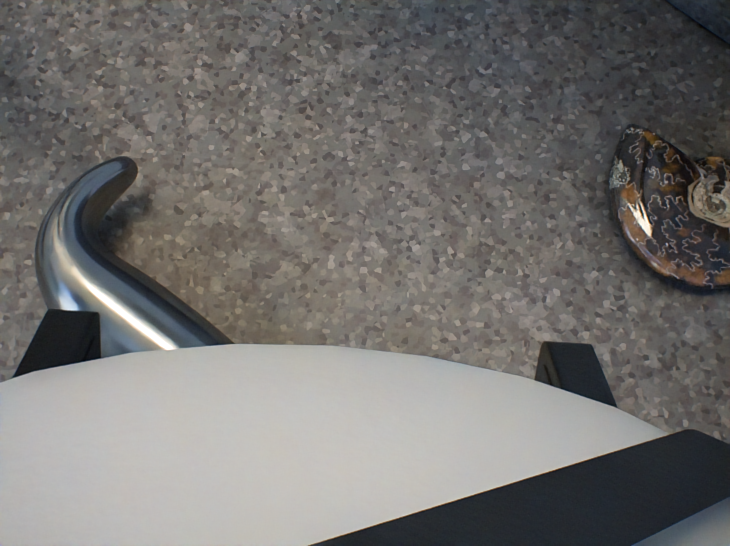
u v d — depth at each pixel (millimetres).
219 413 53
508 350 251
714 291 255
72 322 90
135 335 231
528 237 261
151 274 259
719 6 268
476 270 258
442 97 275
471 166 268
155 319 232
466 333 252
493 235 261
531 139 270
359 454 50
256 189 267
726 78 275
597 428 58
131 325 231
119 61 281
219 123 274
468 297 255
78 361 86
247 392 55
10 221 265
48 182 269
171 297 239
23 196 268
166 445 51
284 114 274
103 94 278
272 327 254
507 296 255
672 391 246
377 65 279
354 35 282
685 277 249
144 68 280
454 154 269
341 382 57
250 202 266
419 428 53
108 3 288
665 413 244
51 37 284
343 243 261
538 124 272
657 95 274
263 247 261
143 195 267
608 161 267
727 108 272
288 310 255
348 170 268
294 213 264
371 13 285
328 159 269
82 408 55
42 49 283
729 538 53
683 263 248
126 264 241
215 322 255
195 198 266
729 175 257
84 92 278
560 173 267
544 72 277
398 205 265
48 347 86
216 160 270
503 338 252
